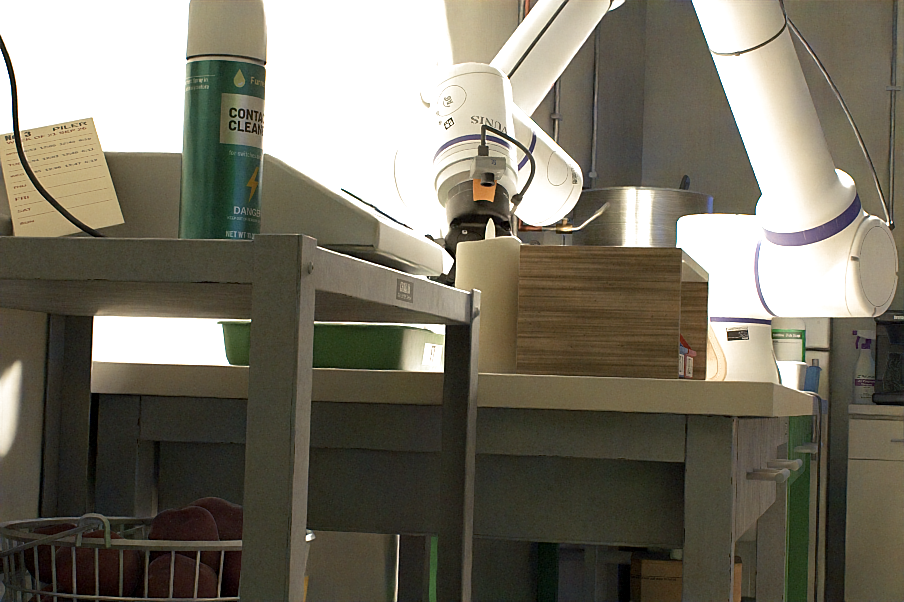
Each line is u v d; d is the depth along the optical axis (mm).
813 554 6205
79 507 1975
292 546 1284
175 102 2311
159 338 2225
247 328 2028
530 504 1983
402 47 3428
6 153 1587
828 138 6966
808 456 4730
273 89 2691
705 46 7089
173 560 1376
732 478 1889
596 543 1965
